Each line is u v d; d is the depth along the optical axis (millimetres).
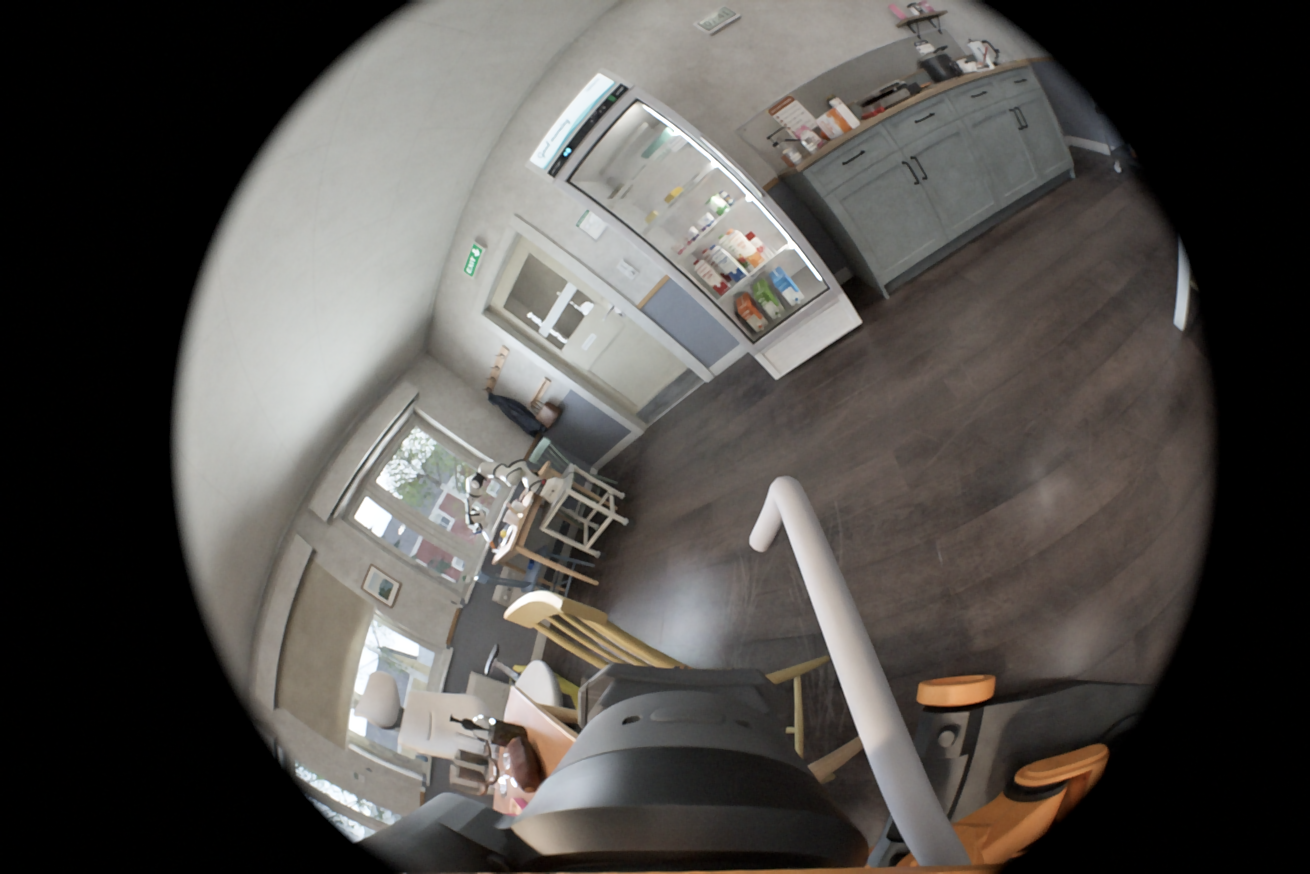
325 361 902
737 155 1287
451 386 2599
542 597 417
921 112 539
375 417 1725
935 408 895
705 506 1658
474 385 2792
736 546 1317
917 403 971
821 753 511
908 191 904
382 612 1231
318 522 1030
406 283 1432
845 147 827
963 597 528
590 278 1959
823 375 1501
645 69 827
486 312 2192
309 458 992
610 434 3186
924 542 713
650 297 2066
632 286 2016
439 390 2467
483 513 1992
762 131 1140
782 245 1167
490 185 1340
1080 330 402
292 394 647
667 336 2295
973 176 682
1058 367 488
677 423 2587
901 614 646
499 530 2431
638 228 1159
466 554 2180
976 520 606
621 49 683
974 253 953
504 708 1498
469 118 696
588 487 3445
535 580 1866
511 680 1424
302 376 704
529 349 2436
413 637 1409
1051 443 468
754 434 1689
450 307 2086
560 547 2834
